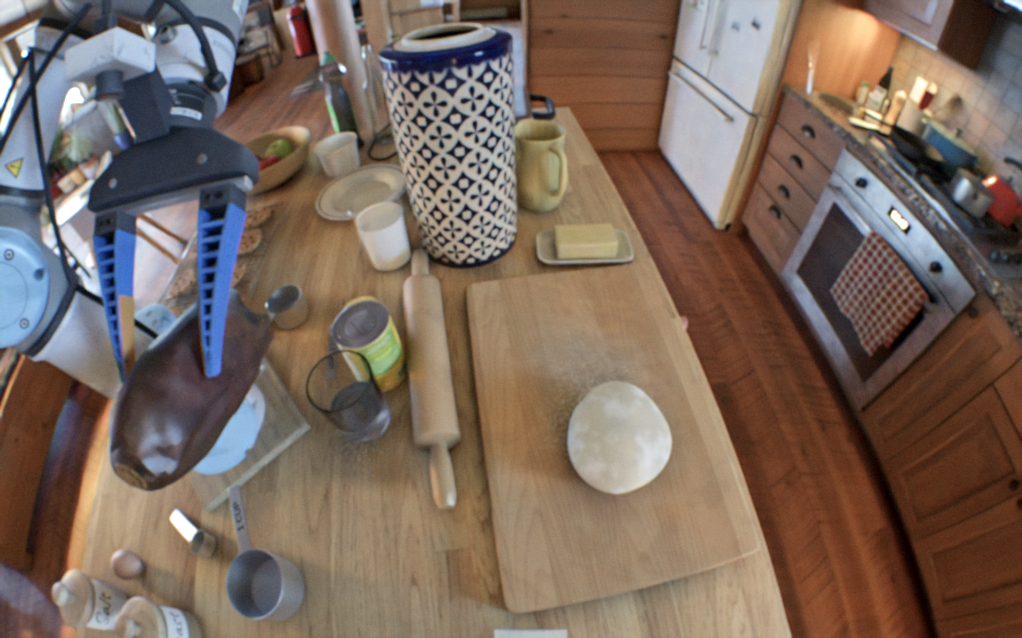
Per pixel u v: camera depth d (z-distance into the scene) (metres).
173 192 0.177
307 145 0.852
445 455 0.469
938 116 1.108
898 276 1.052
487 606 0.409
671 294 1.902
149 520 0.434
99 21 0.088
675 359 0.556
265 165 0.810
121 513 0.433
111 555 0.395
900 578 1.125
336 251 0.724
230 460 0.349
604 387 0.485
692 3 1.670
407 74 0.411
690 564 0.409
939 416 0.998
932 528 1.005
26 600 0.916
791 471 1.410
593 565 0.413
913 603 1.060
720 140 1.861
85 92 3.752
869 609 1.083
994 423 0.774
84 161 3.346
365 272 0.688
